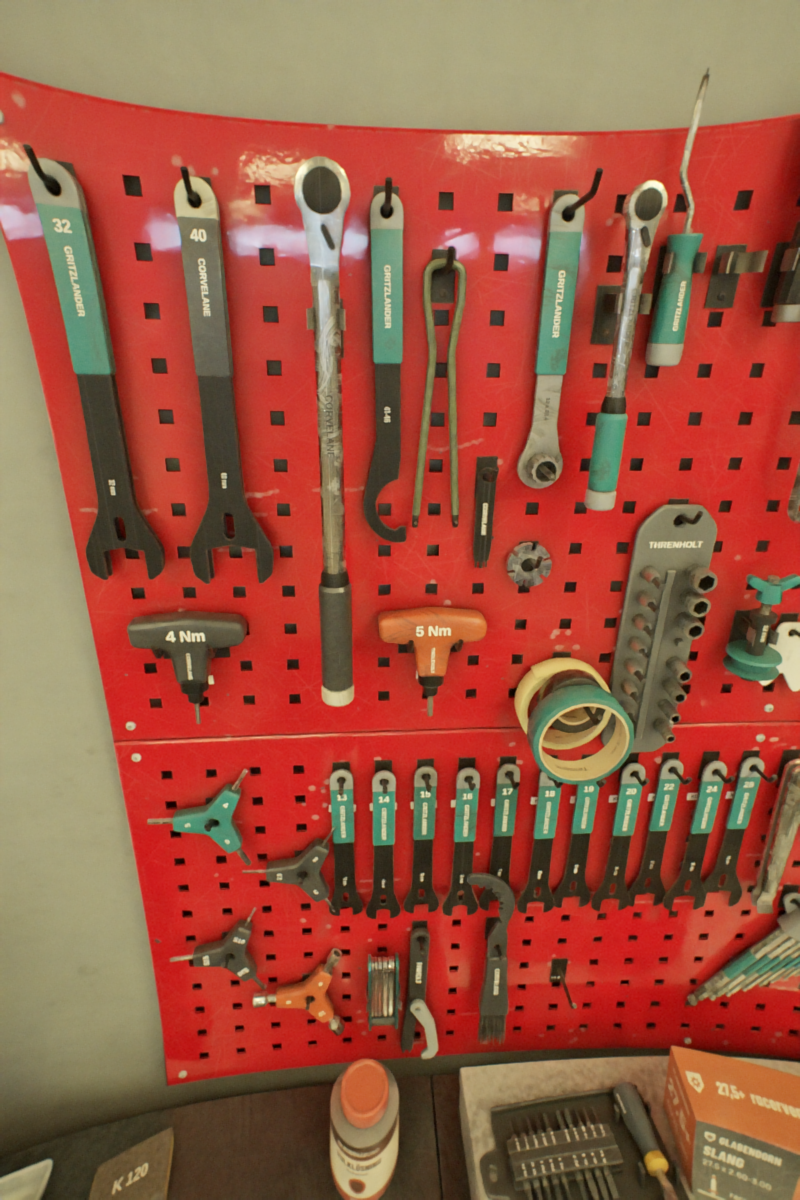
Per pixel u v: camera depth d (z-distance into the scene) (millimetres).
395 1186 790
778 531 615
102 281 492
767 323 557
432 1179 795
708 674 674
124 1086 877
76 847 724
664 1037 898
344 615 552
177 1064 846
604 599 630
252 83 469
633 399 556
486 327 524
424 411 534
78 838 720
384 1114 764
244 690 641
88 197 472
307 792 696
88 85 466
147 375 520
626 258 473
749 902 810
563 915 824
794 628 645
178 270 492
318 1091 859
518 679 660
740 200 520
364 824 720
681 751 711
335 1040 857
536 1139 750
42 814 703
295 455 553
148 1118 846
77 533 566
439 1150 814
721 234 511
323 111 477
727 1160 726
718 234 511
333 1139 769
